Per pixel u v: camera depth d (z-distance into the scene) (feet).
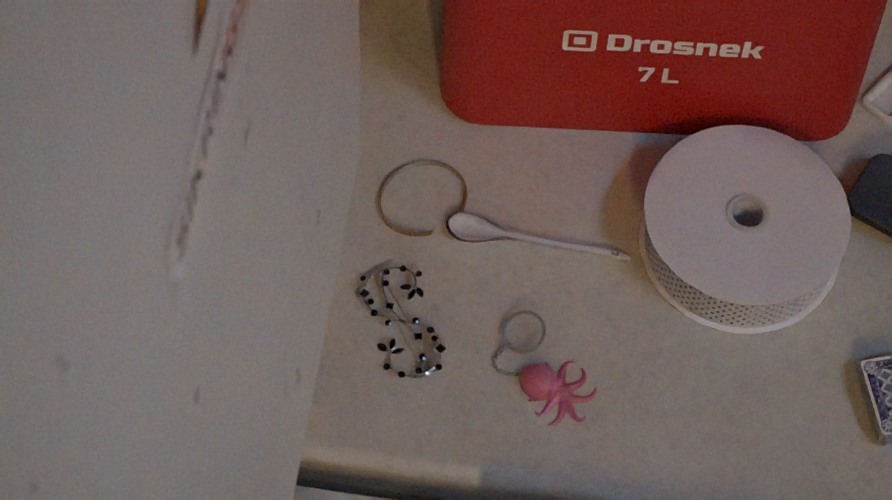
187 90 1.727
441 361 4.652
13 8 1.161
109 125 1.452
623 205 4.864
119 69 1.458
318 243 2.830
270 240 2.354
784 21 4.551
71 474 1.477
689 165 4.769
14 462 1.305
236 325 2.183
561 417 4.582
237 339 2.203
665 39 4.630
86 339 1.471
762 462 4.541
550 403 4.593
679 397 4.618
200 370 1.989
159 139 1.638
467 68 4.773
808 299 4.693
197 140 1.799
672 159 4.775
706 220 4.698
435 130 4.958
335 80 2.766
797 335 4.701
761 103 4.822
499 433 4.566
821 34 4.584
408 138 4.945
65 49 1.295
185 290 1.849
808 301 4.705
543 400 4.606
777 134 4.818
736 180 4.753
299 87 2.420
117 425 1.622
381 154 4.921
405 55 5.065
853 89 4.800
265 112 2.182
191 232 1.832
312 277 2.813
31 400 1.330
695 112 4.867
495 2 4.544
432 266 4.772
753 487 4.511
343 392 4.608
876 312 4.734
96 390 1.527
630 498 4.505
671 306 4.732
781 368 4.658
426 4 5.144
